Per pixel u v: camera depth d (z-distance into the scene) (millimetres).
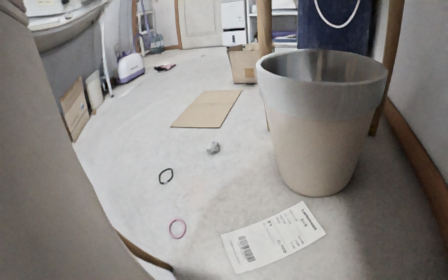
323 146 222
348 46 721
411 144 387
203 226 212
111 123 383
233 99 646
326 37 706
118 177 206
